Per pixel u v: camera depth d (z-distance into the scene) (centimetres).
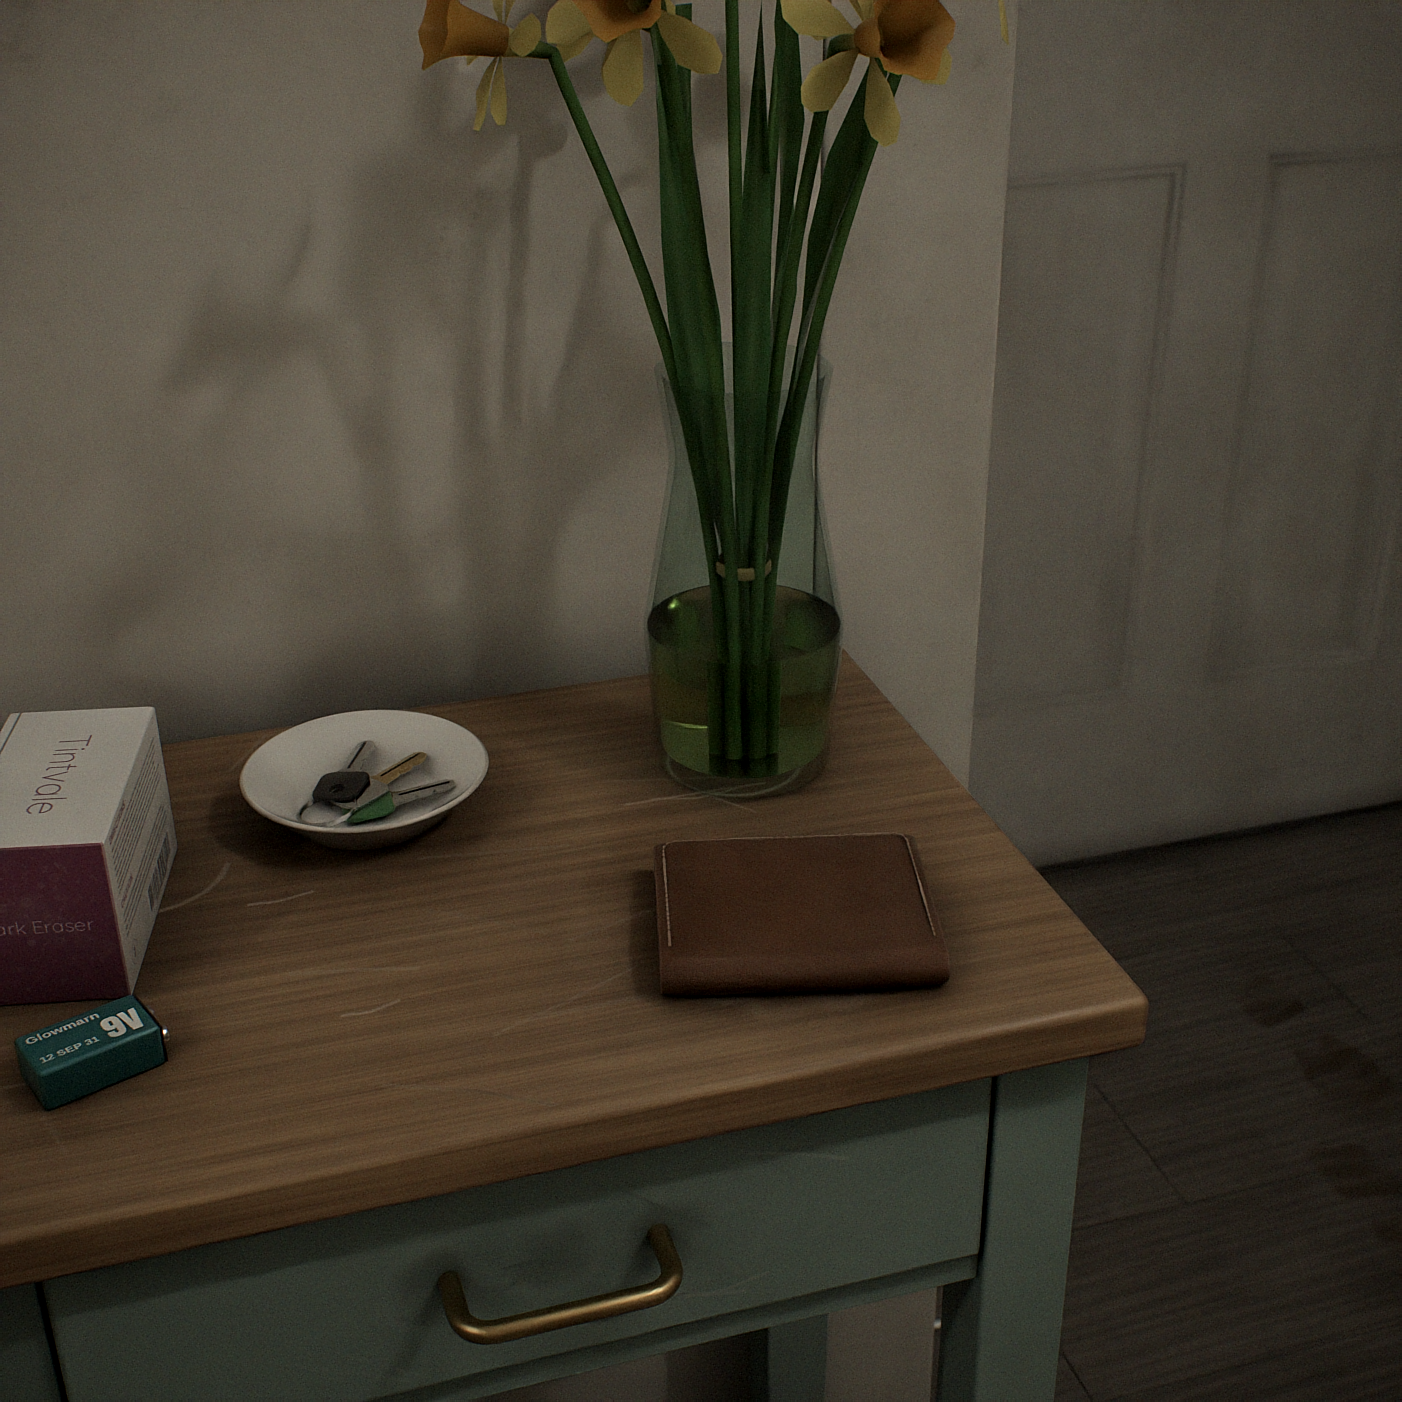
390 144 83.4
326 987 72.8
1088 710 210.8
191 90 80.1
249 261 83.9
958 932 75.6
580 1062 68.5
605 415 92.1
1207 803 222.2
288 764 85.2
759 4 85.5
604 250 88.4
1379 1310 158.7
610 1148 66.9
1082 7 174.2
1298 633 215.4
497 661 96.3
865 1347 127.5
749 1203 72.0
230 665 92.1
